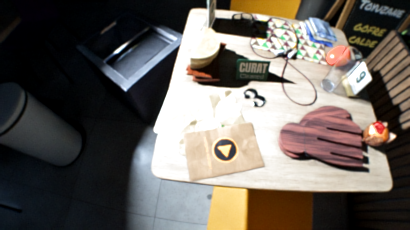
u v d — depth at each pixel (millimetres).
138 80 931
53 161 1054
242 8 1046
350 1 937
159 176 459
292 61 641
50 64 1612
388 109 846
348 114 533
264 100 559
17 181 1098
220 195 702
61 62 1620
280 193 710
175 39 1085
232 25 723
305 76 607
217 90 578
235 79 598
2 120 672
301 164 475
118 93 1181
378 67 929
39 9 1227
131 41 1083
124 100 1219
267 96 571
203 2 2036
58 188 1098
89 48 1042
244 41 681
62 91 1461
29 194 1064
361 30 1061
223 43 634
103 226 1011
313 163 476
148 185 1140
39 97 1433
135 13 1195
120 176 1159
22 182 1097
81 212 1039
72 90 1465
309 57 649
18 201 1037
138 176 1164
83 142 1245
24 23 1236
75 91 1460
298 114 544
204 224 1043
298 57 646
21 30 1197
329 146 474
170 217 1057
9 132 705
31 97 823
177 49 1100
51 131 935
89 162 1192
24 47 1125
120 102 1413
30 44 1119
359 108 558
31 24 1233
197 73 563
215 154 486
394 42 813
